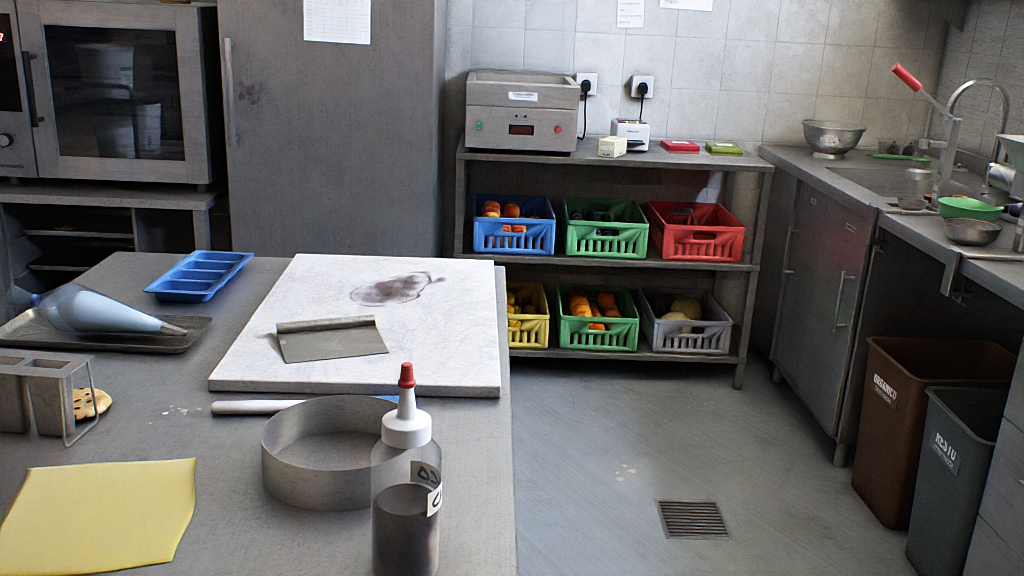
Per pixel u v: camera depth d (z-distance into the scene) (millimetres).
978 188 2869
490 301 1501
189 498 914
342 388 1166
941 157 2434
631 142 3207
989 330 2671
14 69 2755
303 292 1499
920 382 2330
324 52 2746
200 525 872
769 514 2554
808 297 3086
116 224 3181
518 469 2731
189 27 2729
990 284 1905
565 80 3302
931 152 3492
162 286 1505
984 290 2627
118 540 840
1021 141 2027
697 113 3518
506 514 917
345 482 897
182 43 2744
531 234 3181
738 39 3428
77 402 1083
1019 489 1816
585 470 2744
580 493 2614
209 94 2866
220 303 1484
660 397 3286
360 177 2879
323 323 1312
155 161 2868
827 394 2837
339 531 873
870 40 3443
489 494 952
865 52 3458
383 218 2926
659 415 3140
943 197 2355
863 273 2620
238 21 2709
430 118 2822
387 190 2895
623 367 3542
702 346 3415
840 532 2483
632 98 3491
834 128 3214
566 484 2659
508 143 3033
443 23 3193
